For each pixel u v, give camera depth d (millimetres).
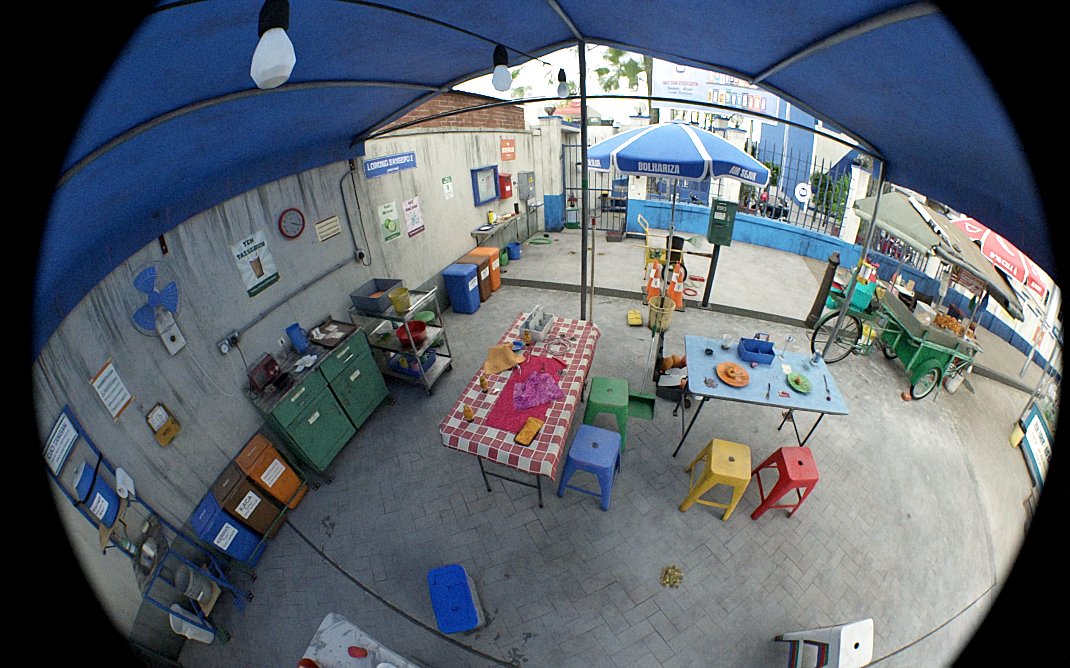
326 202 1975
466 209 4050
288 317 1859
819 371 1632
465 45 1021
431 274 3605
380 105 1463
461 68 1325
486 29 916
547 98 1476
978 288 901
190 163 601
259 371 1512
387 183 2577
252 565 1153
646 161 1840
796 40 463
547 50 1333
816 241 4782
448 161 3399
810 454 1420
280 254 1686
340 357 1976
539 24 978
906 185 748
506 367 1841
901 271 3955
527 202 6003
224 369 1342
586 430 1793
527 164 5722
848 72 427
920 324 1607
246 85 483
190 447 1026
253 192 1319
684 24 718
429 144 2980
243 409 1501
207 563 900
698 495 1584
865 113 593
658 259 4326
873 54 235
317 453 1789
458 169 3642
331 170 1918
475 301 3893
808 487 1313
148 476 631
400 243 2976
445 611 1080
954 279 1131
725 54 881
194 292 1055
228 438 1355
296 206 1712
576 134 7690
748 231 5340
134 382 627
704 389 1619
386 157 2451
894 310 2084
